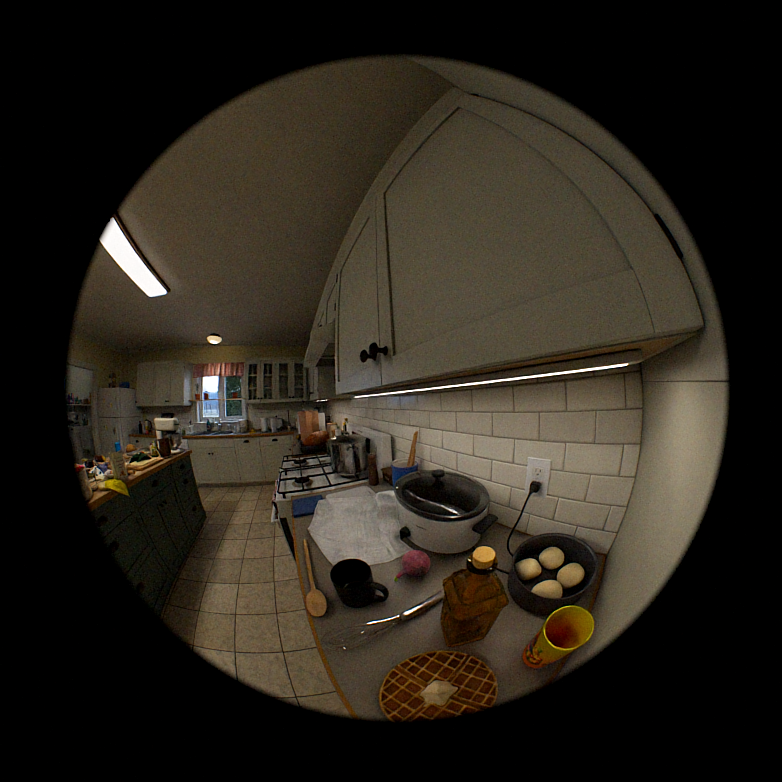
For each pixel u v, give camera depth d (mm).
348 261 762
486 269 194
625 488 165
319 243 1094
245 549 926
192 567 411
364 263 568
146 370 1300
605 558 133
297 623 412
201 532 852
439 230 254
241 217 604
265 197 547
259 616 353
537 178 90
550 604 105
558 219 96
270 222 752
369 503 676
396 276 384
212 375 2282
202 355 2245
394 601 233
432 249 275
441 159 203
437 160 213
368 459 892
